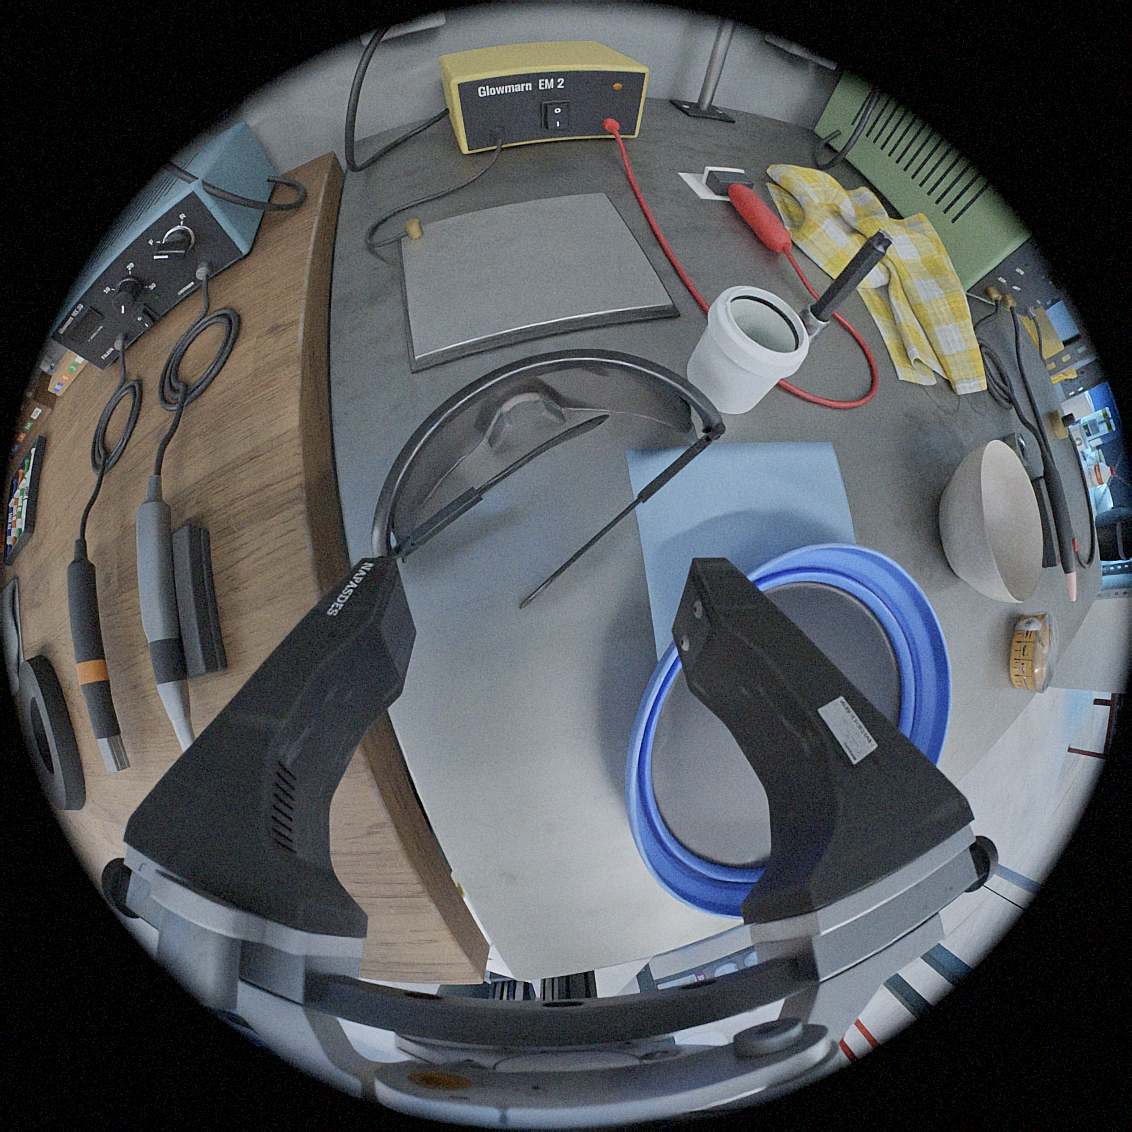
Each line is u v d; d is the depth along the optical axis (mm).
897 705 170
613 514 178
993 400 202
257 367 182
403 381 182
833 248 189
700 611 88
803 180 190
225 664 162
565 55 129
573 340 187
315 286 204
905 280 184
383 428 180
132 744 153
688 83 211
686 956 912
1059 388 541
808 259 203
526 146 208
